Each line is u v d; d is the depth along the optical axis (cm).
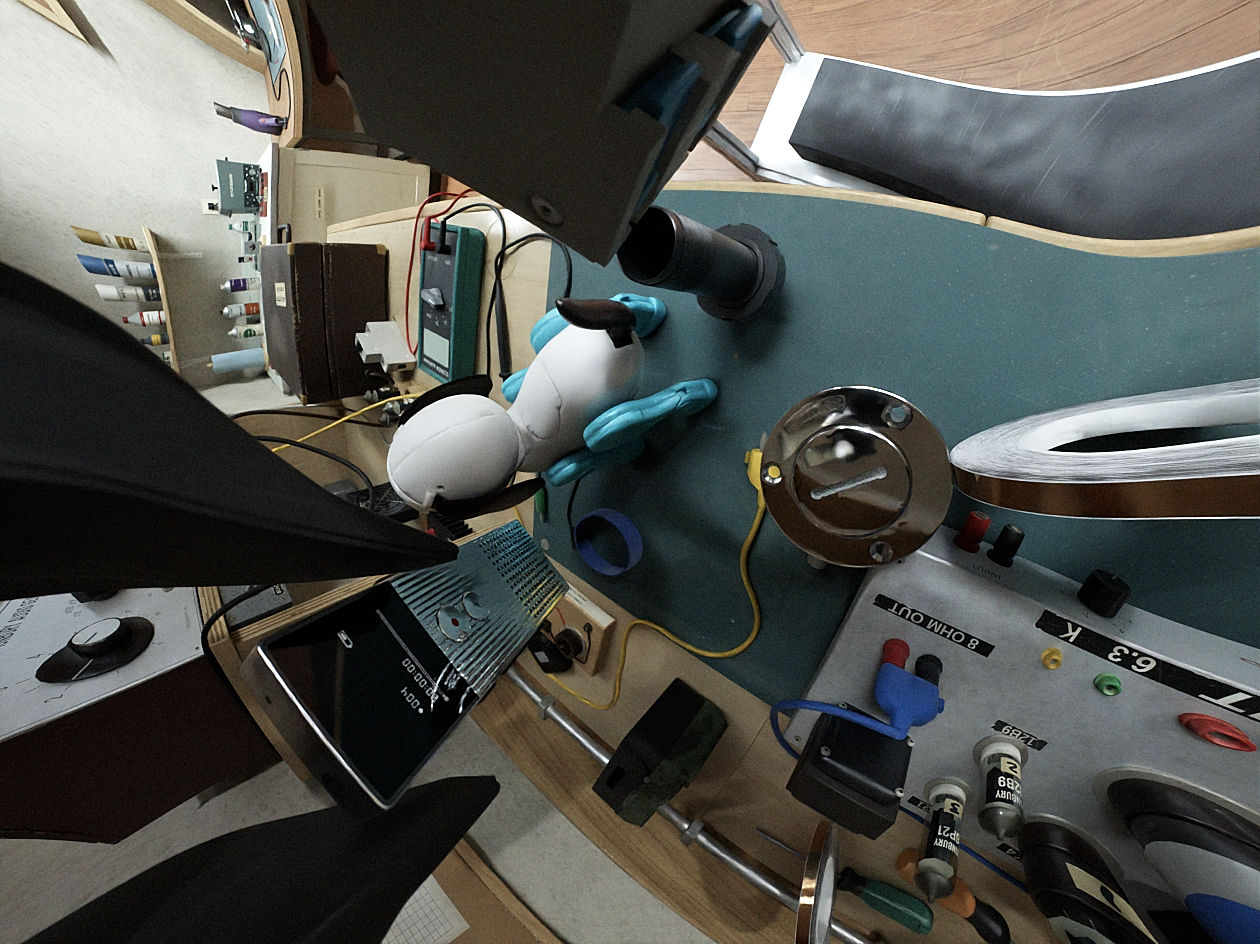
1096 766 14.0
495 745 52.8
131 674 23.5
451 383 24.3
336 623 6.1
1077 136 42.3
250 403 150.7
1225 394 10.1
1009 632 16.1
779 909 35.3
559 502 43.6
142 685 23.6
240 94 124.1
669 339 29.7
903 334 20.2
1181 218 39.6
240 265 157.1
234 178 120.4
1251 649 12.9
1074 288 14.1
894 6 62.4
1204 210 38.9
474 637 8.6
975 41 57.5
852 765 18.5
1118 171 41.2
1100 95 40.7
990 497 11.7
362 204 152.8
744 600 32.1
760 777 36.7
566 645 46.1
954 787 18.9
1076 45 52.0
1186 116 38.4
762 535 29.5
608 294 31.9
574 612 44.0
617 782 36.9
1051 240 14.2
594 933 34.1
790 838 36.5
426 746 6.0
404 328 56.5
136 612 28.0
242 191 125.1
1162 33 48.8
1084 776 14.4
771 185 22.2
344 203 146.6
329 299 50.4
